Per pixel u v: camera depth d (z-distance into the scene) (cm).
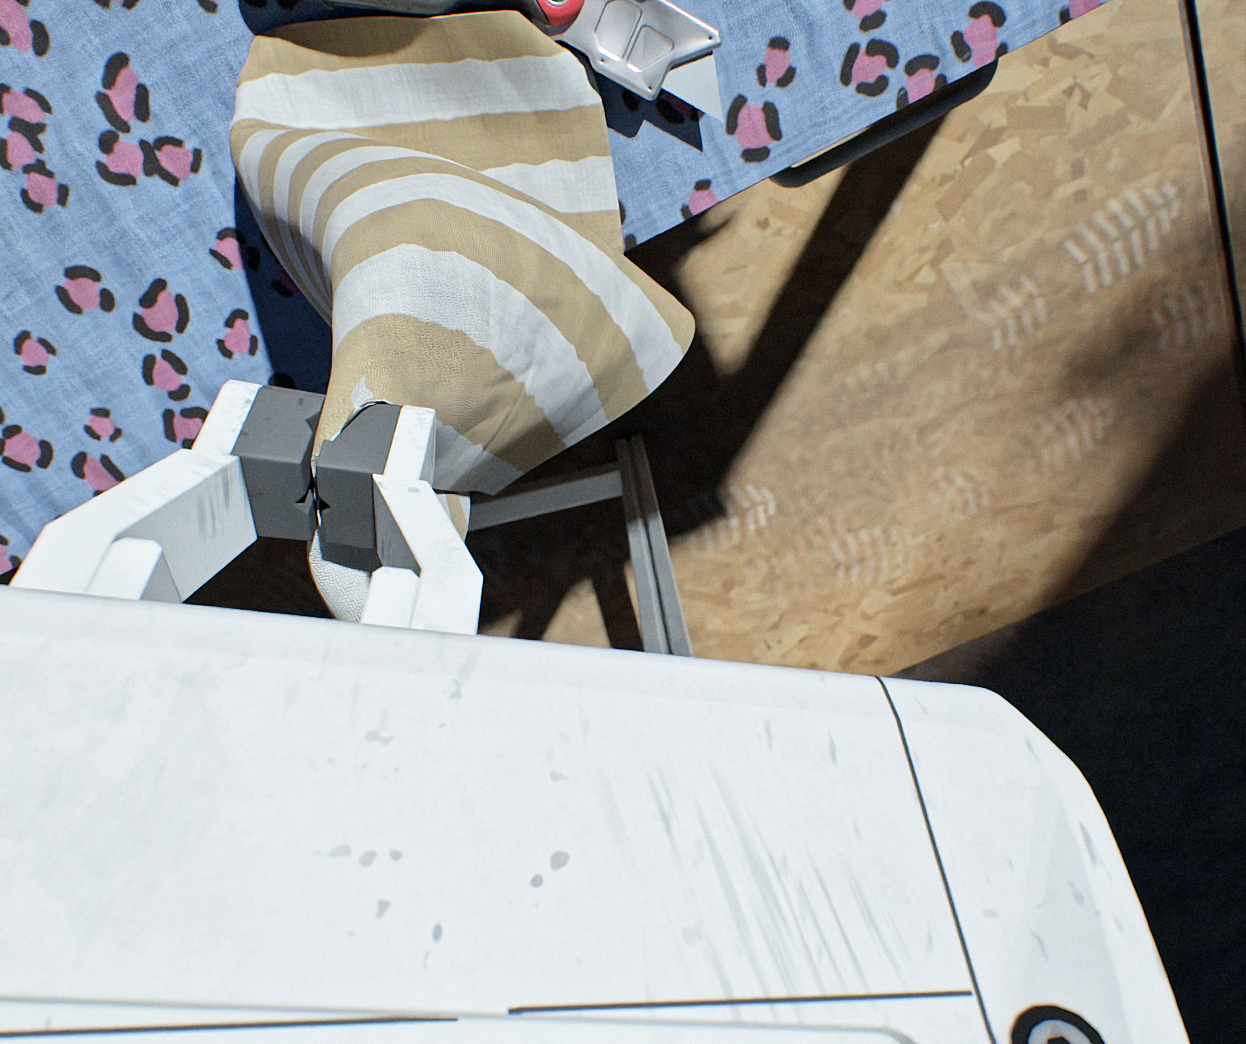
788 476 128.3
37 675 8.0
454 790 8.1
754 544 133.0
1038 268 116.9
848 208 111.9
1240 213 115.4
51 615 8.5
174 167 29.8
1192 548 139.7
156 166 29.8
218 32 28.2
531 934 7.5
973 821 9.0
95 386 33.0
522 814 8.1
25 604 8.5
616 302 24.8
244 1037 6.8
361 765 8.1
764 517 131.1
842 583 137.3
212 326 32.3
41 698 7.9
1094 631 145.9
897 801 9.0
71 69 28.4
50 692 8.0
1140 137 110.4
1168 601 144.1
